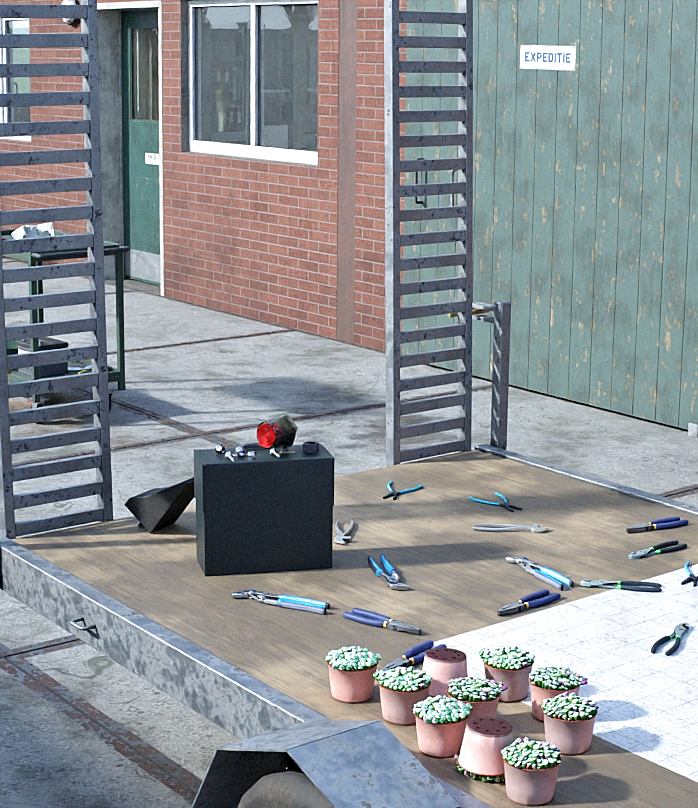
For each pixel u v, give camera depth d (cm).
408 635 354.6
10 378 773.1
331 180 975.2
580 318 806.5
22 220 408.9
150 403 812.6
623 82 762.3
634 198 766.7
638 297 773.0
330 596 379.3
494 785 281.8
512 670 315.3
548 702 296.6
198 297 1114.1
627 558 408.4
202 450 399.4
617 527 434.8
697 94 726.7
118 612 363.4
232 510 390.5
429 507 452.7
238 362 917.6
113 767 403.6
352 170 957.7
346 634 354.9
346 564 402.7
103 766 404.1
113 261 1229.2
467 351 510.5
